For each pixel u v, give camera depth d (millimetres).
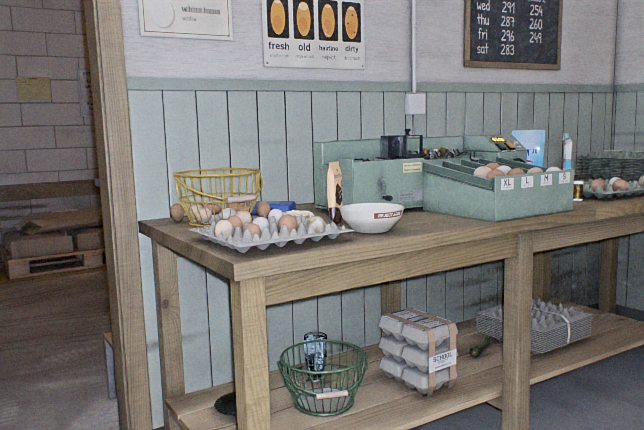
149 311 1935
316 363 1944
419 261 1583
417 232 1546
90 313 3606
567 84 2880
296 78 2118
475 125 2594
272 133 2092
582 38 2898
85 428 2217
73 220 4861
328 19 2151
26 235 4708
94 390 2538
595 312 2623
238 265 1254
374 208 1658
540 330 2128
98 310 3661
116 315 1910
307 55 2123
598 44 2966
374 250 1437
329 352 2327
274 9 2037
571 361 2104
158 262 1845
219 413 1791
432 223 1676
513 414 1858
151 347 1953
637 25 2933
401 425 1692
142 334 1918
